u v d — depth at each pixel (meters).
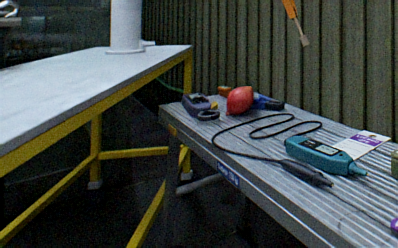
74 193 1.392
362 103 0.974
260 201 0.569
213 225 1.215
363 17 0.980
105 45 1.995
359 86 0.986
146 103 2.637
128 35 1.174
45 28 3.644
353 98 1.007
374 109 0.948
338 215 0.471
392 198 0.515
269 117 0.894
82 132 2.122
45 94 0.613
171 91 2.224
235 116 0.904
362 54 0.978
